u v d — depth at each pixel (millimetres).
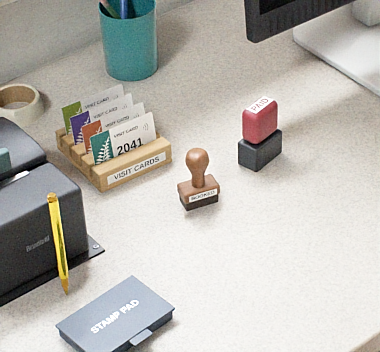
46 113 1406
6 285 1137
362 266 1163
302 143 1335
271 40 1522
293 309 1118
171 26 1562
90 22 1512
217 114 1389
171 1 1589
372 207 1237
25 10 1433
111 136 1275
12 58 1457
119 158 1280
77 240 1172
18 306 1136
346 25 1521
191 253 1189
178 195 1267
